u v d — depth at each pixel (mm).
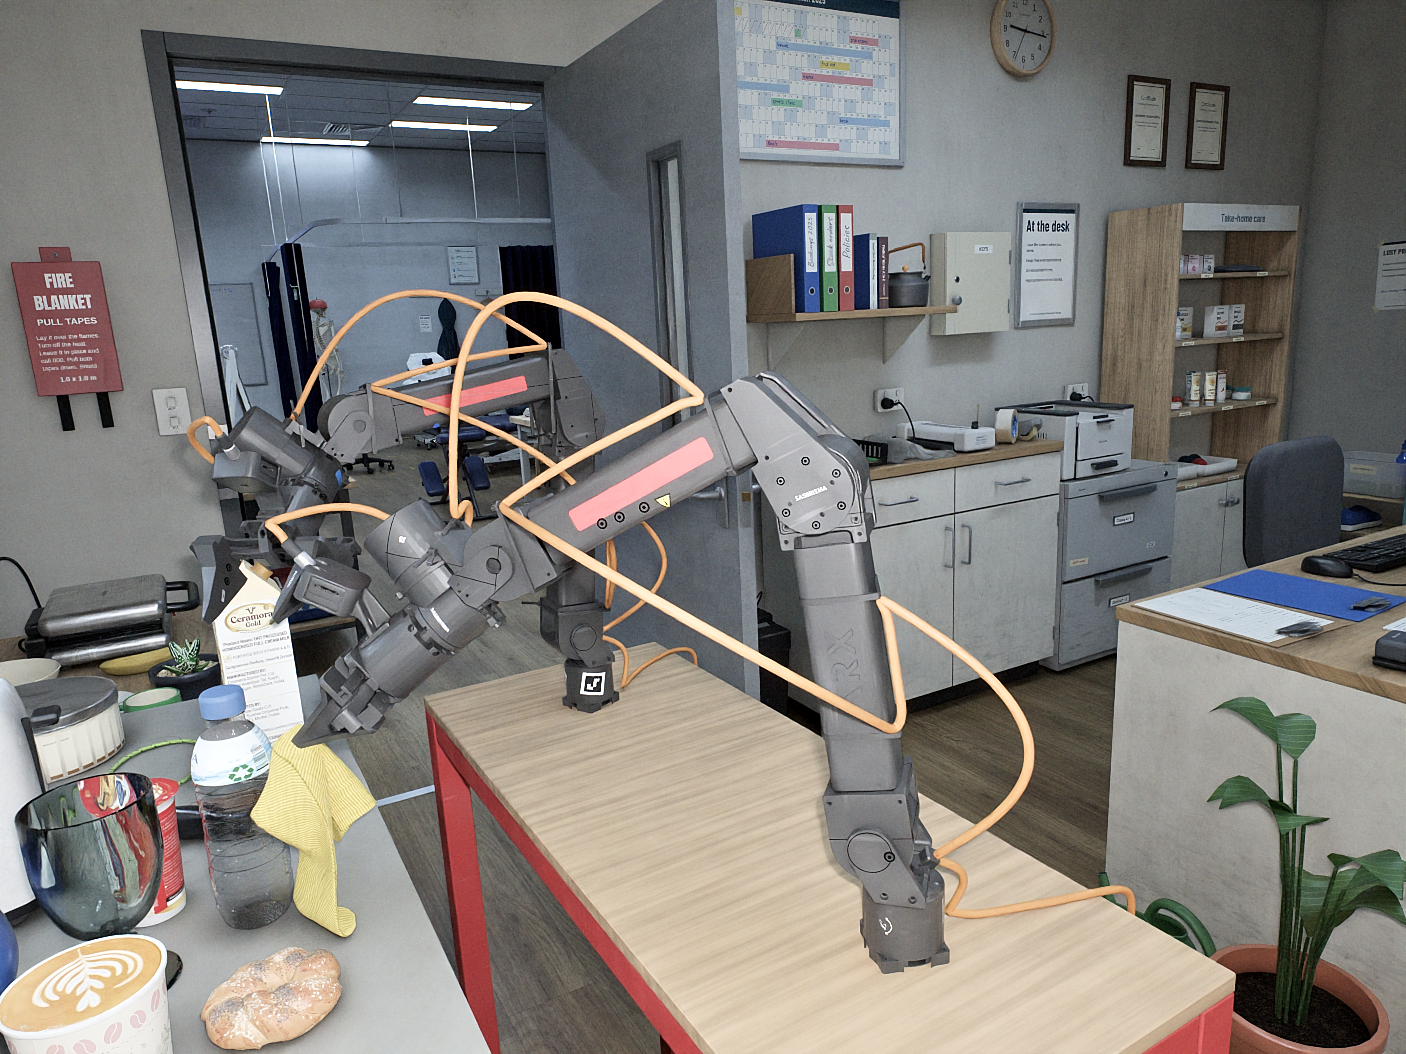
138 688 1826
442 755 1263
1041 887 797
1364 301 4404
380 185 11765
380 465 9930
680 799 971
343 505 790
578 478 1137
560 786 1010
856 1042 638
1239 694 1817
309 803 775
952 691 3391
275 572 4671
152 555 2390
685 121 2008
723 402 646
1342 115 4366
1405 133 4162
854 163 3206
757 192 3060
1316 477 2508
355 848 921
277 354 11136
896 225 3358
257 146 11038
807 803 951
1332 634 1807
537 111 10201
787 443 622
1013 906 762
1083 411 3685
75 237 2199
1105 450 3494
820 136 3133
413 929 793
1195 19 3932
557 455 1115
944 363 3582
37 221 2159
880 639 676
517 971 2086
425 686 3776
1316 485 2510
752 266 3040
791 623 3190
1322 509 2538
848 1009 668
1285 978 1589
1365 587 2077
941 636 633
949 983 689
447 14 2510
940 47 3318
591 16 2698
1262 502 2418
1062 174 3713
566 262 2698
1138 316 3789
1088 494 3450
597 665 1178
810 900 794
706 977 708
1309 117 4430
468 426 8925
